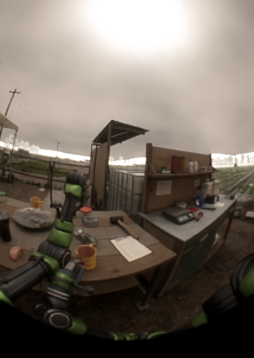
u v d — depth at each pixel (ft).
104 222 2.526
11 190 6.935
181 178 3.916
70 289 0.284
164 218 2.571
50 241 0.777
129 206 3.669
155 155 3.580
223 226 4.230
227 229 2.816
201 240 1.710
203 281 1.035
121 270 0.917
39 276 0.262
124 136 10.540
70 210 1.173
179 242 1.490
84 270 0.812
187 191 3.971
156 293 1.041
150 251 1.378
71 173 1.503
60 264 0.544
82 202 1.618
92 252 1.106
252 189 6.961
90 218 2.489
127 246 1.553
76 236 1.663
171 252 1.277
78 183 1.420
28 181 11.042
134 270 0.919
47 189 11.291
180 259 1.387
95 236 1.810
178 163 3.315
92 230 2.034
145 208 3.033
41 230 1.455
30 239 1.043
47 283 0.733
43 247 0.638
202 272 1.499
